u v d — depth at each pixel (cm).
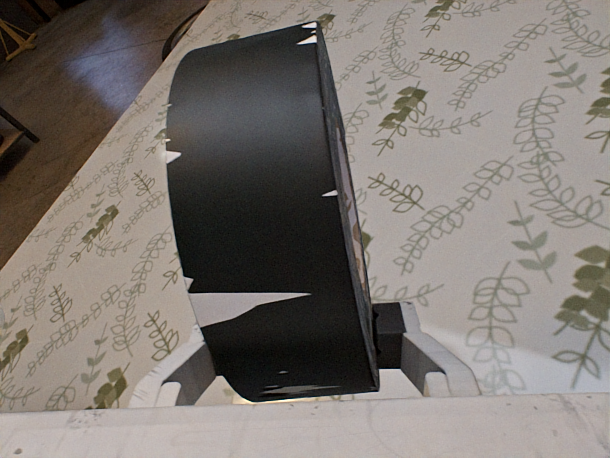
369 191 46.8
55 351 53.8
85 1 497.8
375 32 64.1
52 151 291.0
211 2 100.4
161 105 80.8
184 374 14.2
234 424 11.1
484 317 34.2
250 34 81.9
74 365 50.9
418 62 55.8
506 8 54.5
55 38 459.6
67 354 52.5
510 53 49.7
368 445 10.4
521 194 38.9
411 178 45.4
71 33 443.9
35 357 54.7
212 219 11.7
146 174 68.9
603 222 34.5
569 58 45.5
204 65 13.6
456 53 53.7
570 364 30.0
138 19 376.3
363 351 12.7
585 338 30.5
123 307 53.1
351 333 12.3
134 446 10.8
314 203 11.3
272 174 11.5
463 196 41.4
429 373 12.8
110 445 10.9
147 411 11.7
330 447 10.4
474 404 11.1
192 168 11.9
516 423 10.5
